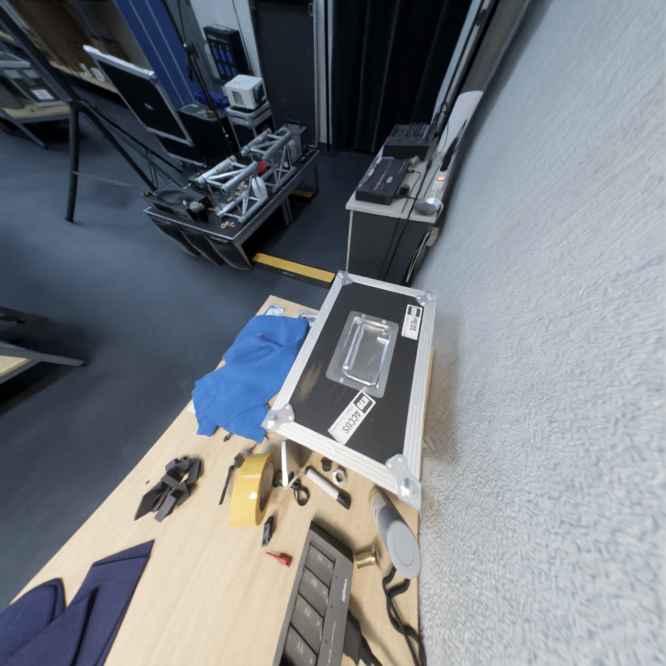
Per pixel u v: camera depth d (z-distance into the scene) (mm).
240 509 370
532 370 292
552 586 230
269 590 403
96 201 2661
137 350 1571
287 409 293
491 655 278
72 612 412
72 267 2061
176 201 1782
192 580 417
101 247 2224
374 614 388
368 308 392
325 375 322
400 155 1463
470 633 303
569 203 370
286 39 3050
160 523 456
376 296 407
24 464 1249
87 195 2716
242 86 2165
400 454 260
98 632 405
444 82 2043
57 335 1666
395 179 1239
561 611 224
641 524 191
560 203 388
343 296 411
